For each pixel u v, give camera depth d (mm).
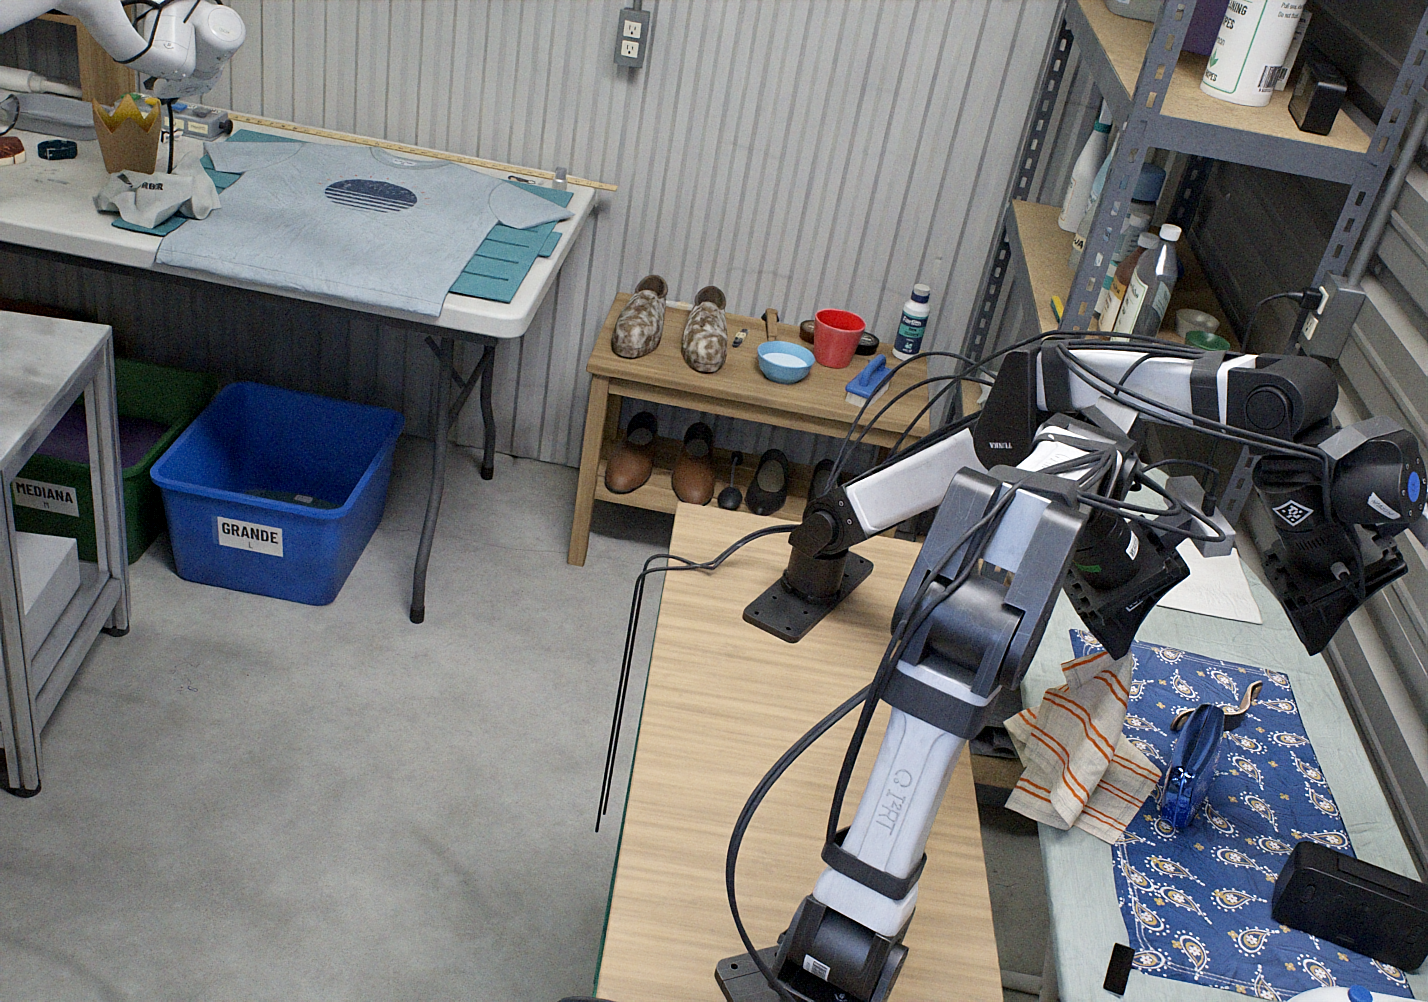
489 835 2415
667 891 1208
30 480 2761
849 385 2871
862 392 2859
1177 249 2703
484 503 3282
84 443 2926
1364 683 1733
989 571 2308
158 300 3353
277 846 2321
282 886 2254
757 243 3112
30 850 2236
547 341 3307
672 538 1672
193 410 2944
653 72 2945
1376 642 1754
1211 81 2036
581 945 2248
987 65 2872
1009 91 2896
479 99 3030
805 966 1031
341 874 2293
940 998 1157
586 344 3285
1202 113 1946
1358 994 1041
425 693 2695
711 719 1406
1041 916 2457
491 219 2736
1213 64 2031
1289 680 1645
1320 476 1131
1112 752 1334
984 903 1254
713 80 2944
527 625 2921
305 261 2431
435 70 3000
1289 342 2050
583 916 2298
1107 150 2922
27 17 1939
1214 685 1610
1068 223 2681
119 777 2394
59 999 2021
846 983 1015
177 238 2432
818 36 2883
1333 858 1283
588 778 2569
